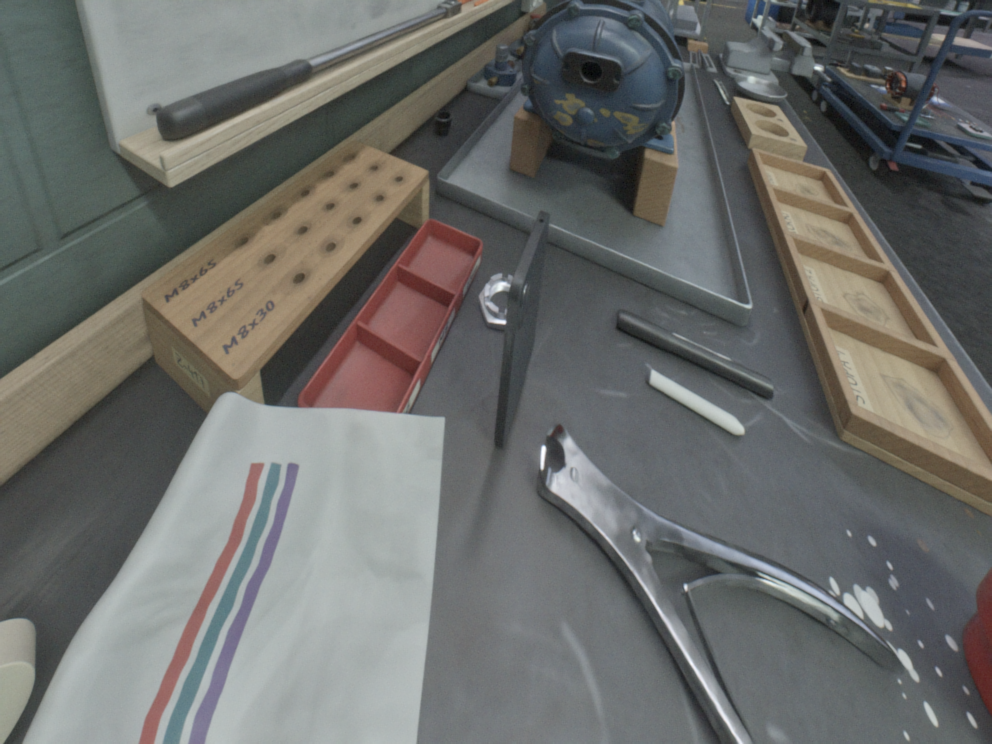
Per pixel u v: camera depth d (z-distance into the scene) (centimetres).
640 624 21.4
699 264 44.0
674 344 34.5
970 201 180.5
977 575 23.9
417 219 46.0
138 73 28.4
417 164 57.7
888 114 191.7
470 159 59.3
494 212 48.2
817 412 31.4
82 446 26.5
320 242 35.0
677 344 34.4
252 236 35.1
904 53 254.5
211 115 29.7
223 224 37.3
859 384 32.6
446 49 77.4
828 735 18.8
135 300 30.0
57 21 25.2
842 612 21.1
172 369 30.0
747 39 416.0
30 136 24.9
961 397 31.3
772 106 78.4
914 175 197.3
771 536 24.8
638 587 21.8
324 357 32.7
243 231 35.5
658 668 20.2
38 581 21.3
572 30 40.6
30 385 25.0
